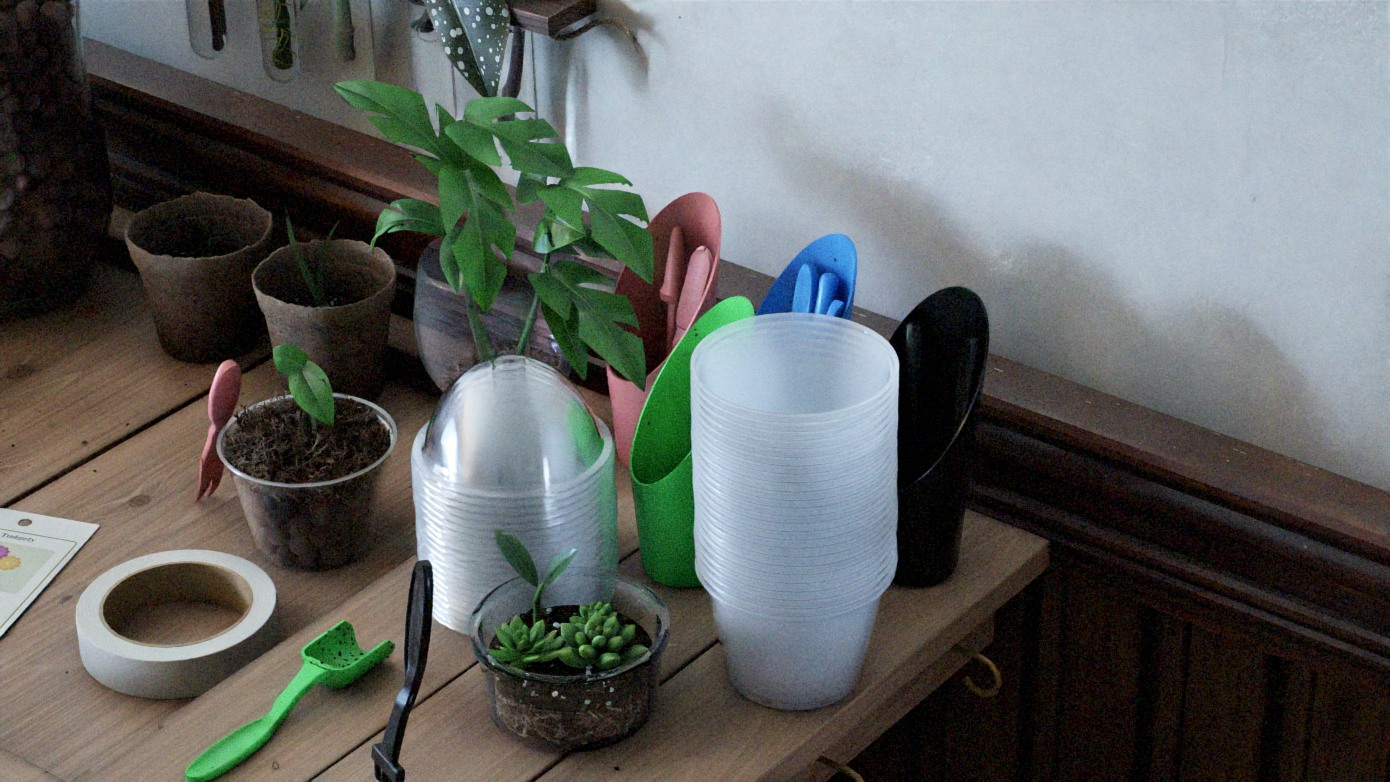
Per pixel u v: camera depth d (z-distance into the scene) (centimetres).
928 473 158.8
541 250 169.9
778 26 171.8
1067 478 167.8
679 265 170.3
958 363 161.5
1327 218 154.9
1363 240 154.1
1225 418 163.8
